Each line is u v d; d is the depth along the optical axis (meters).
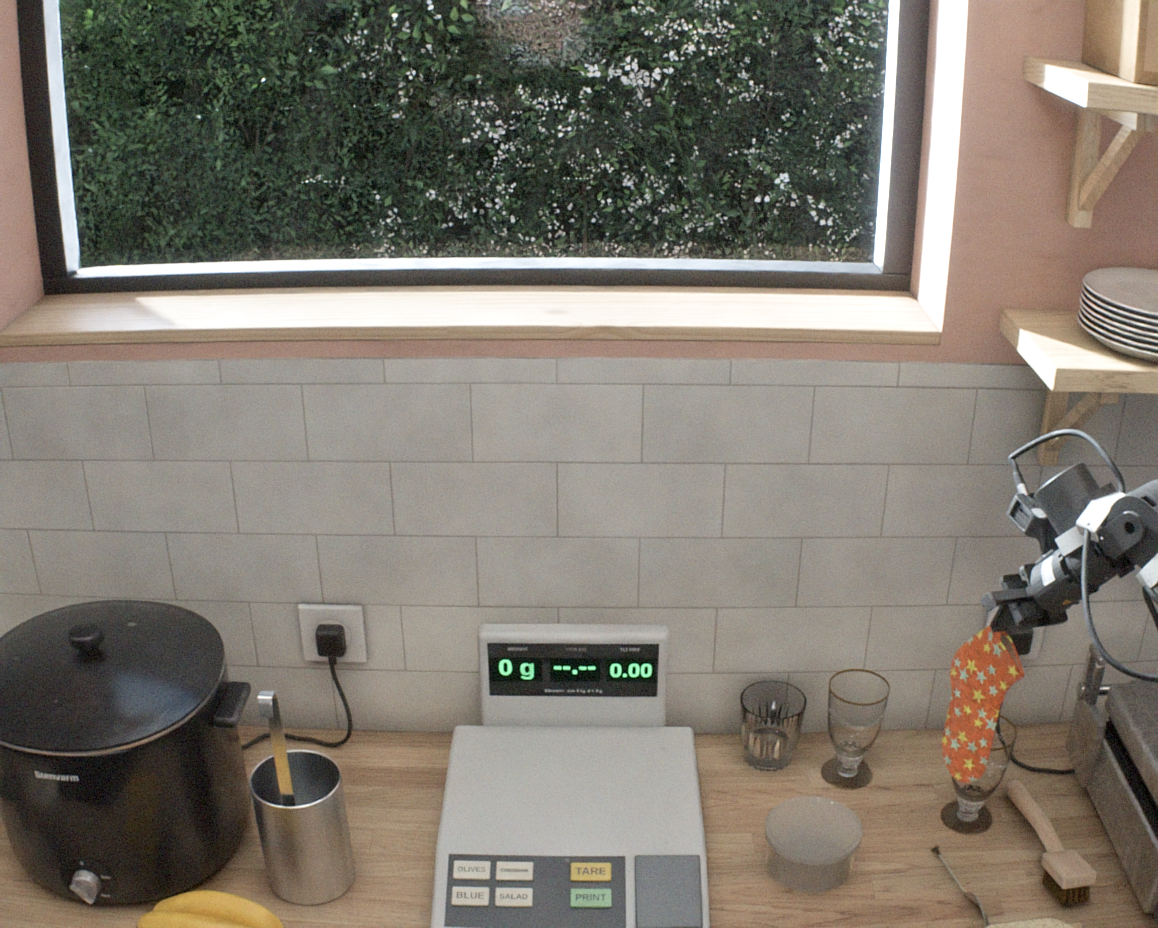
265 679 1.644
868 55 5.324
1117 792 1.414
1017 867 1.419
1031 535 1.271
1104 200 1.381
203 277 1.585
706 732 1.679
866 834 1.488
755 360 1.459
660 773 1.483
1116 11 1.173
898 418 1.488
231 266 1.607
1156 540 1.112
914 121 1.503
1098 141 1.320
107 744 1.238
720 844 1.478
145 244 5.600
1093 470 1.518
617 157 5.777
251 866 1.421
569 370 1.462
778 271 1.588
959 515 1.544
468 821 1.399
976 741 1.403
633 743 1.537
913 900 1.378
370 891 1.393
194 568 1.572
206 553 1.563
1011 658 1.331
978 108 1.339
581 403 1.480
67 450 1.502
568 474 1.518
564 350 1.462
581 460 1.510
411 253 5.587
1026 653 1.590
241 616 1.602
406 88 5.513
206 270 1.593
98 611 1.450
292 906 1.363
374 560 1.567
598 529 1.549
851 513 1.542
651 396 1.476
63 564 1.571
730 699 1.657
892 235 1.566
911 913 1.358
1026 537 1.558
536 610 1.597
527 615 1.600
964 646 1.388
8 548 1.562
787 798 1.555
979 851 1.450
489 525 1.546
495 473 1.517
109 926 1.308
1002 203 1.386
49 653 1.348
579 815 1.412
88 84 5.442
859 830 1.495
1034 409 1.484
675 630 1.611
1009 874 1.409
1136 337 1.262
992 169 1.369
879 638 1.619
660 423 1.491
